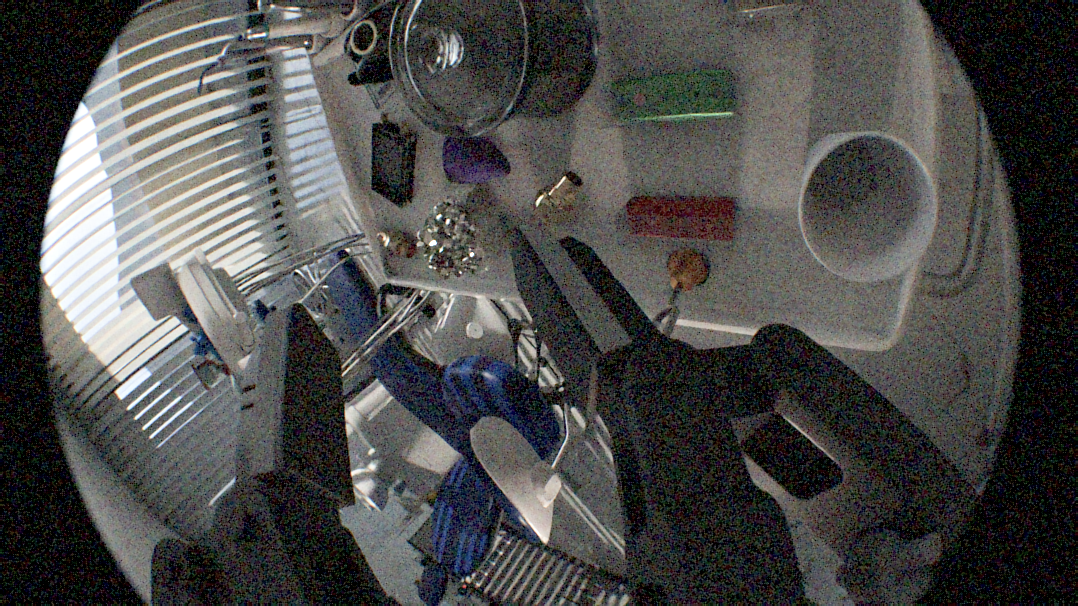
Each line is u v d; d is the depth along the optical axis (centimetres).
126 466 170.6
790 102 17.0
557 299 5.8
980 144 9.4
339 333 338.6
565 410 101.0
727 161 21.3
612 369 5.3
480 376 101.3
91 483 109.6
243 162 284.4
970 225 12.4
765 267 23.4
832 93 15.2
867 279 13.1
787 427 5.6
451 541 141.9
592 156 26.4
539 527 72.8
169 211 300.4
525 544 359.8
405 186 37.8
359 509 392.8
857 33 12.2
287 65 170.4
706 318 26.6
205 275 71.3
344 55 33.5
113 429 164.8
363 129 38.2
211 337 66.8
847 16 11.9
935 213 9.6
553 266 6.3
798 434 5.5
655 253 27.9
